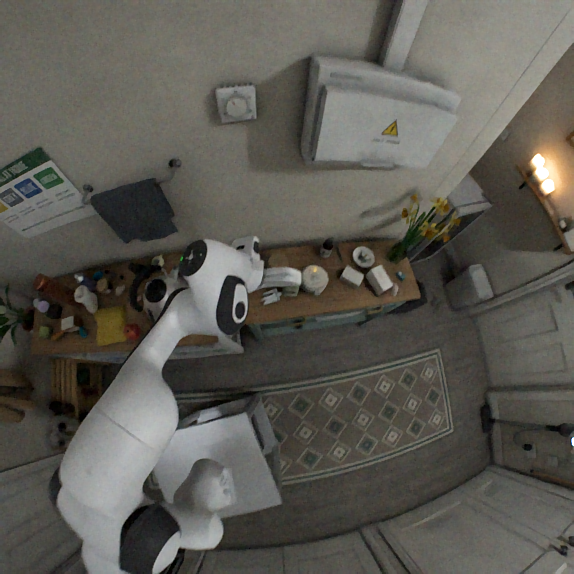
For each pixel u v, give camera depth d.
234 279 0.388
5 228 0.440
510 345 1.346
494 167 1.194
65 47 0.156
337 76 0.294
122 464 0.162
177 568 0.798
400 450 1.365
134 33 0.189
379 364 1.589
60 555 0.509
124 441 0.175
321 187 0.697
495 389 1.450
